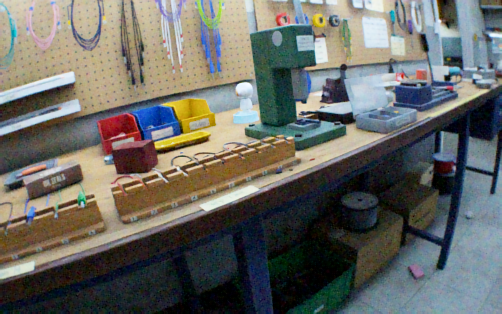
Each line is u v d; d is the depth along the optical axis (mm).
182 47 955
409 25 1583
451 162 1784
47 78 745
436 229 1510
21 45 675
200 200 424
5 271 269
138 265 384
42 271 281
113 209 424
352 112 720
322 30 1256
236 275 1295
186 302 1183
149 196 402
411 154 1929
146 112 920
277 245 1387
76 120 834
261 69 663
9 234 300
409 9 1626
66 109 741
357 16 1363
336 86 984
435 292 1073
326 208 1518
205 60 1008
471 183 1905
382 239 1254
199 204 412
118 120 877
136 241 342
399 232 1336
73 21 747
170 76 957
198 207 404
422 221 1493
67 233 346
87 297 944
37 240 324
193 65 990
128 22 841
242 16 1043
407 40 1653
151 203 405
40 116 703
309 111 804
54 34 725
